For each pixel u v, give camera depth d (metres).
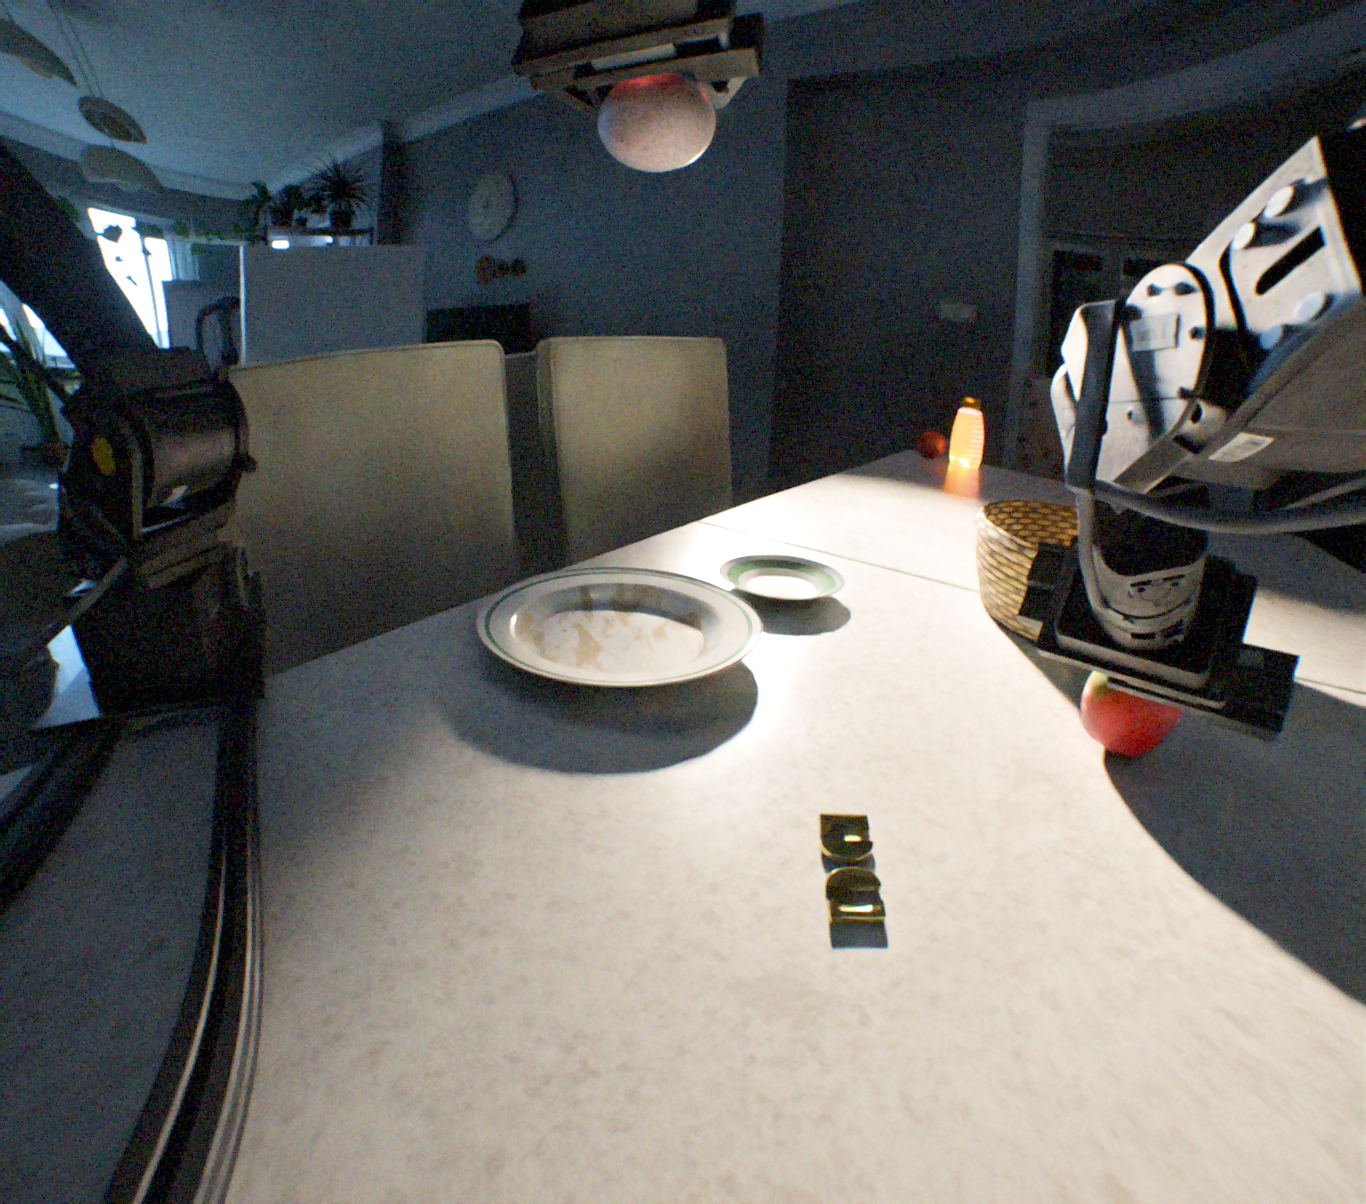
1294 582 0.757
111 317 0.309
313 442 0.672
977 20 2.074
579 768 0.374
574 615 0.557
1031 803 0.344
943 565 0.738
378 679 0.447
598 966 0.243
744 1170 0.165
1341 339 0.122
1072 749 0.393
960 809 0.344
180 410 0.311
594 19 0.236
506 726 0.409
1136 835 0.307
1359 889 0.276
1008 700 0.457
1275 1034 0.211
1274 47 1.842
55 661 1.749
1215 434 0.151
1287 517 0.134
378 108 3.877
